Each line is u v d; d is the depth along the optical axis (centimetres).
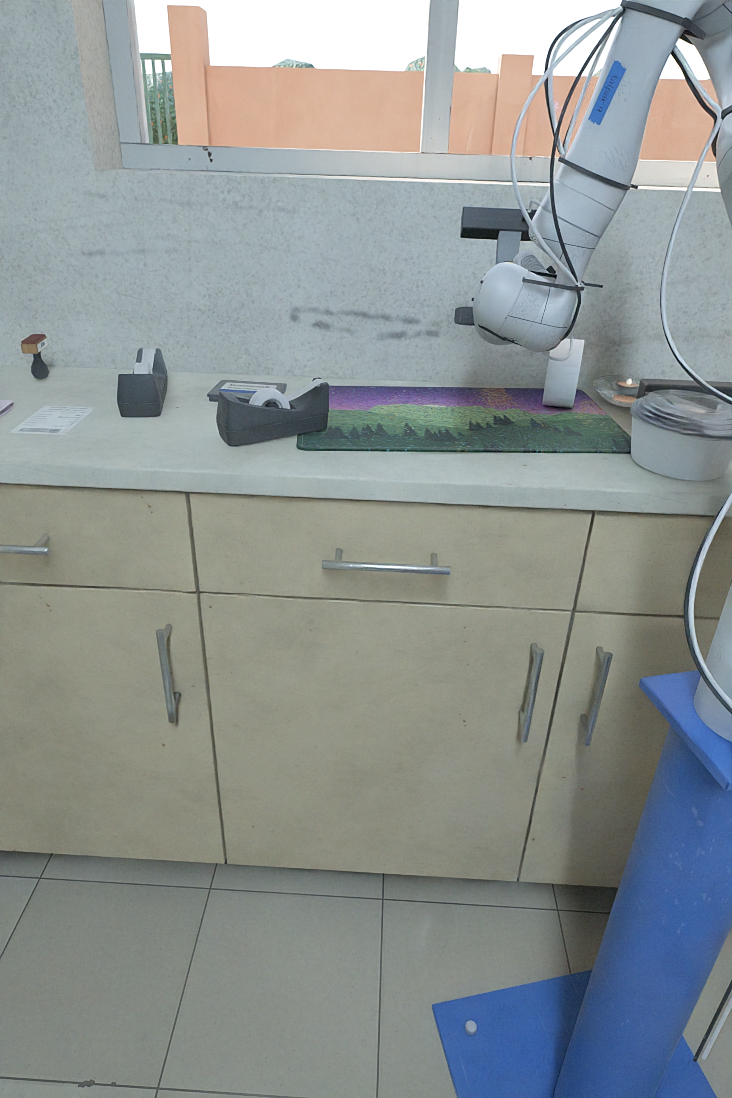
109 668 108.4
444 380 128.8
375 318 124.0
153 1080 107.7
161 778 119.6
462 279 120.2
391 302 122.6
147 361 114.7
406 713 110.0
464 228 90.2
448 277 120.2
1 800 124.2
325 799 120.2
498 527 93.6
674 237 62.7
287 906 132.9
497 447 99.4
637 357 125.2
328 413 110.0
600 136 65.2
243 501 93.5
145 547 97.6
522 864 126.0
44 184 116.2
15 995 117.8
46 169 115.1
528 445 100.4
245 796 120.8
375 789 118.5
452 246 117.8
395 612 100.9
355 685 107.8
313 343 126.7
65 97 110.1
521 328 74.4
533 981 122.1
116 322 126.5
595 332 123.4
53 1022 114.4
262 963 123.5
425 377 128.7
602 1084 91.9
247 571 98.8
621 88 63.0
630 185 68.8
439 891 136.5
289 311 124.2
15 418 105.2
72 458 92.7
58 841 128.8
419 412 111.7
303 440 99.7
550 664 104.1
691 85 59.7
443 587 98.5
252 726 112.9
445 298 121.9
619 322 122.4
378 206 115.4
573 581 97.0
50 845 129.5
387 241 117.9
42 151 113.8
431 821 121.6
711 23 61.3
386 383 126.1
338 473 90.9
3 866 138.5
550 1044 112.5
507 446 99.9
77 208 117.7
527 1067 109.5
